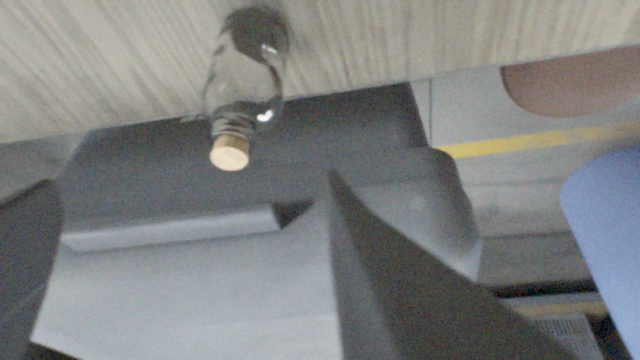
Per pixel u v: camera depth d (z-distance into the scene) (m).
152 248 0.326
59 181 0.447
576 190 1.531
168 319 0.367
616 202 1.377
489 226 1.859
